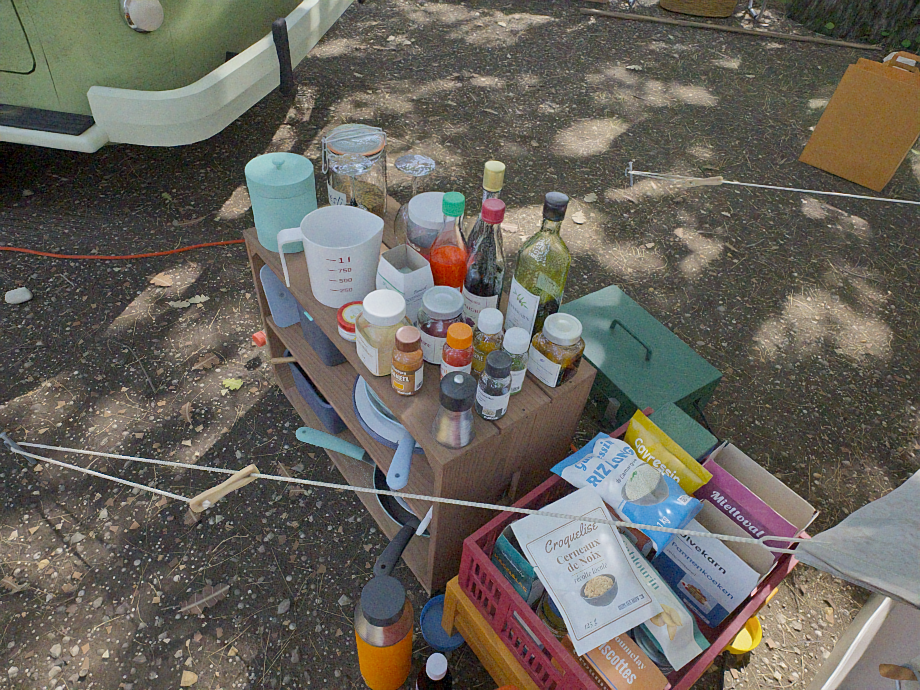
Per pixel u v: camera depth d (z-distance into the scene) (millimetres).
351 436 1282
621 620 710
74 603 1020
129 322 1495
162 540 1109
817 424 1442
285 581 1071
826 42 3545
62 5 1161
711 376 1328
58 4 1159
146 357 1419
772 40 3550
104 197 1868
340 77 2663
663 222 2025
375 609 770
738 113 2730
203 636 1000
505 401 806
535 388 880
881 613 995
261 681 960
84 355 1402
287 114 2372
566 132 2456
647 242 1932
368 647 812
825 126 2306
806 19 3799
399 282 863
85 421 1279
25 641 974
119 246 1703
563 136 2425
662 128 2555
